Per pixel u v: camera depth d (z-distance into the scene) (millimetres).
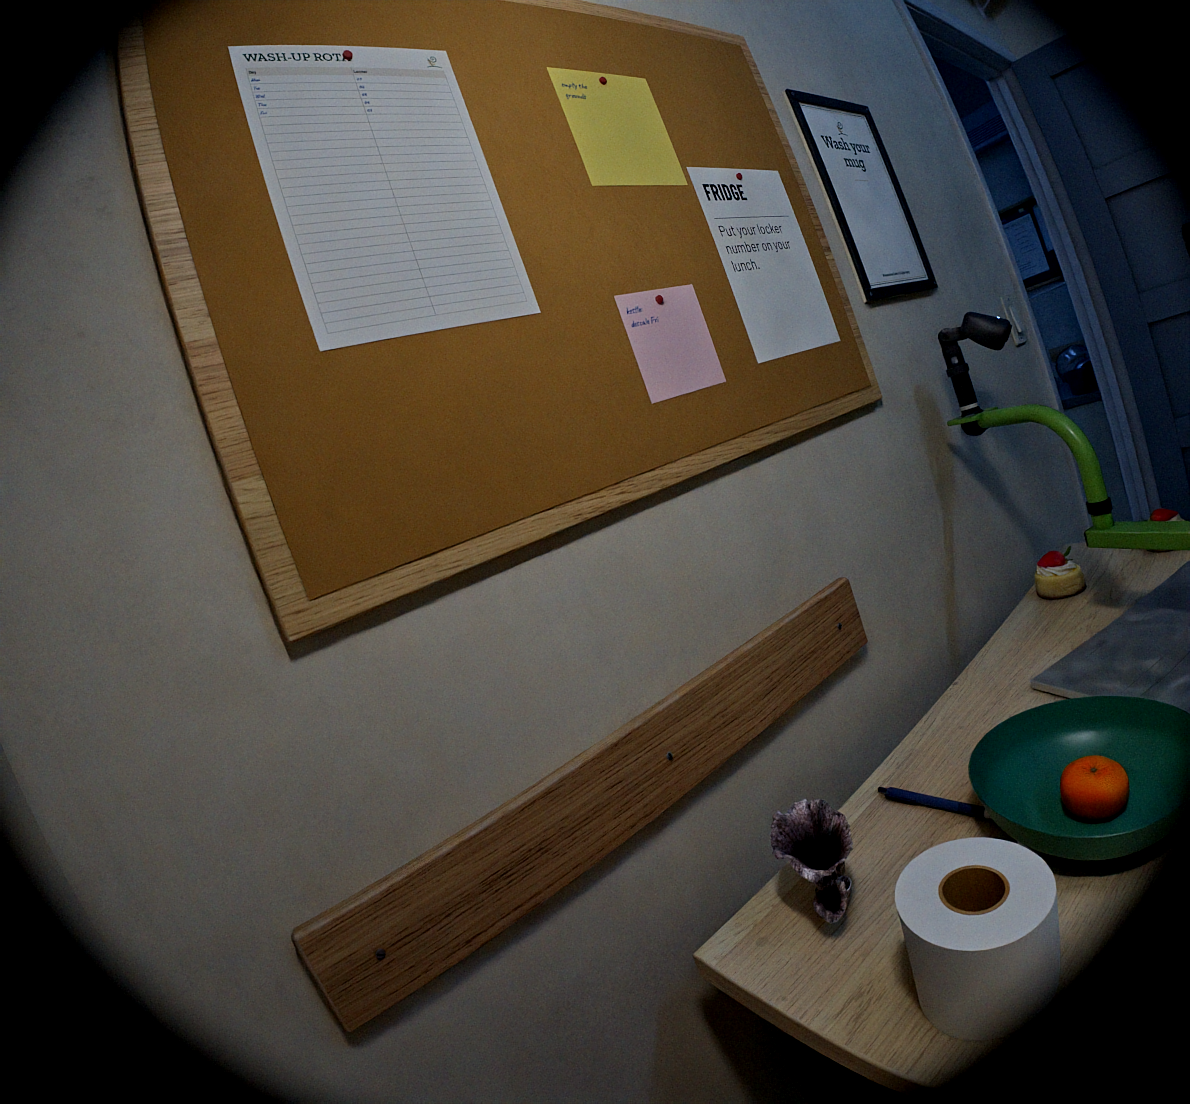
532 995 480
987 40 1594
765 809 649
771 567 706
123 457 387
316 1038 387
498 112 576
